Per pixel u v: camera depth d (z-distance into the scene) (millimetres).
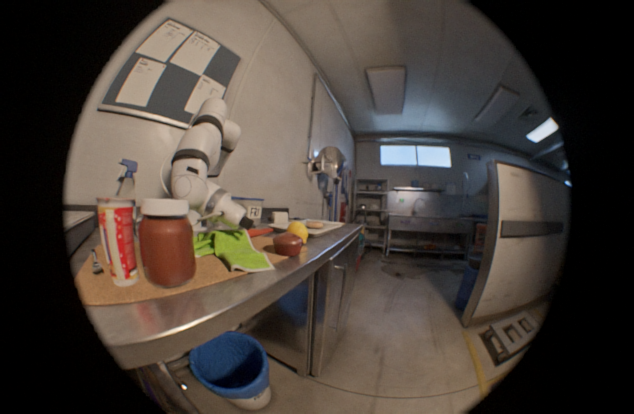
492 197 629
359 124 3140
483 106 1144
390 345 709
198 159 205
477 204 2329
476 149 2267
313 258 313
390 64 1280
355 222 3792
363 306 1268
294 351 514
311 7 576
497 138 1647
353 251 805
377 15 575
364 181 3618
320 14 673
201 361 260
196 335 78
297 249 312
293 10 605
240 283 177
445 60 812
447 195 2746
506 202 520
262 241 405
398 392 291
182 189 188
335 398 336
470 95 1130
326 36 996
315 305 505
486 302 521
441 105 1733
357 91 2016
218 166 473
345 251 628
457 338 514
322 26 846
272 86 924
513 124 876
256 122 861
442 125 2317
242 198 620
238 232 335
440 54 764
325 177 1974
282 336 543
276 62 892
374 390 355
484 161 2166
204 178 221
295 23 795
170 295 100
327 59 1388
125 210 76
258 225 703
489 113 1132
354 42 1044
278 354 565
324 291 477
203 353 302
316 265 323
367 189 3293
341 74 1664
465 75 839
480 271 665
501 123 1152
